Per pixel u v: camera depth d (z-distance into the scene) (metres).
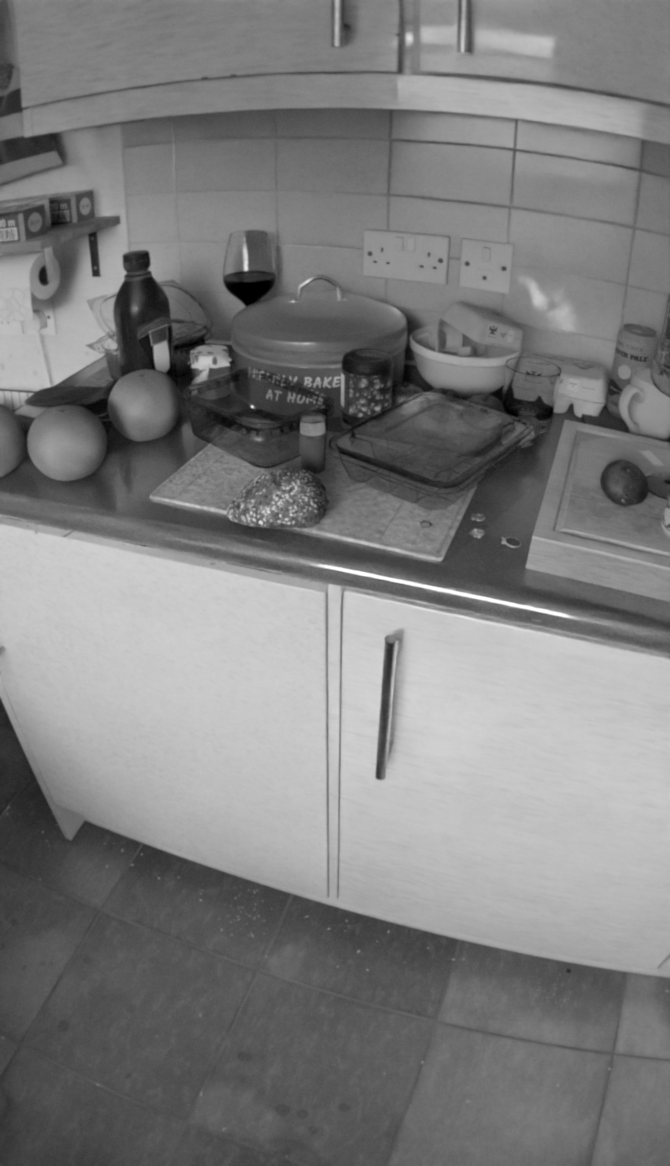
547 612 0.704
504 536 0.796
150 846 1.472
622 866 0.934
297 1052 1.118
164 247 1.239
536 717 0.816
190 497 0.848
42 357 1.456
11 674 1.135
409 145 1.004
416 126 0.981
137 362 1.002
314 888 1.228
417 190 1.049
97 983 1.203
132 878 1.405
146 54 0.733
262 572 0.836
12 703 1.193
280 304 1.050
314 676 0.892
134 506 0.839
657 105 0.615
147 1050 1.100
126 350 0.994
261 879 1.398
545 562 0.739
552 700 0.794
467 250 1.077
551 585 0.725
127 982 1.212
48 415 0.836
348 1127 0.998
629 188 0.935
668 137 0.634
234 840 1.210
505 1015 1.173
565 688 0.777
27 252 1.330
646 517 0.776
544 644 0.751
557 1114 0.998
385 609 0.792
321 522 0.805
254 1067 1.089
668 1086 1.013
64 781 1.301
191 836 1.255
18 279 1.171
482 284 1.105
